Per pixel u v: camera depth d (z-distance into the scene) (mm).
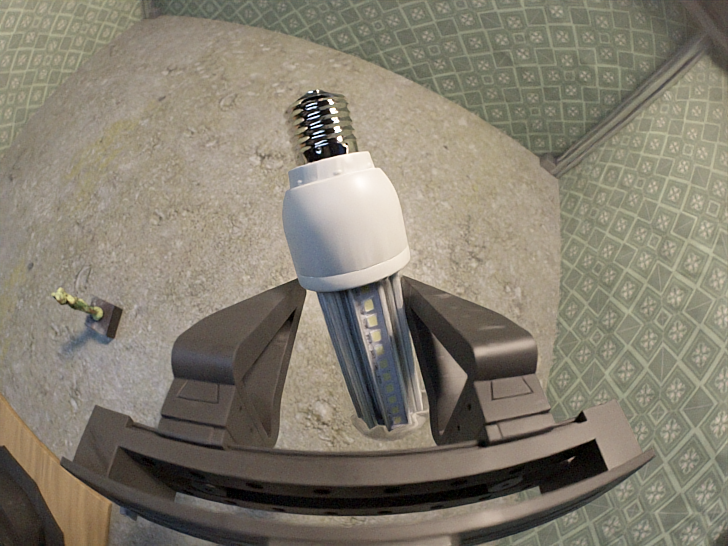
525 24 350
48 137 295
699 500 79
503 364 72
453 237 445
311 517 271
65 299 180
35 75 228
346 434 318
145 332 288
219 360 69
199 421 59
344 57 527
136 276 302
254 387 101
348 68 516
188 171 363
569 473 60
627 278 332
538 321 445
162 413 59
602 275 387
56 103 314
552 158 572
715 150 178
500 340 75
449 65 491
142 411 257
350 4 423
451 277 422
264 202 380
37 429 180
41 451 164
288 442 298
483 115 567
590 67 356
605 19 256
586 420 60
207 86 417
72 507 153
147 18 442
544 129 528
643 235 319
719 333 153
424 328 123
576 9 273
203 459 52
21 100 226
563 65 384
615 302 342
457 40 435
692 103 212
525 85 461
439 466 55
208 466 51
